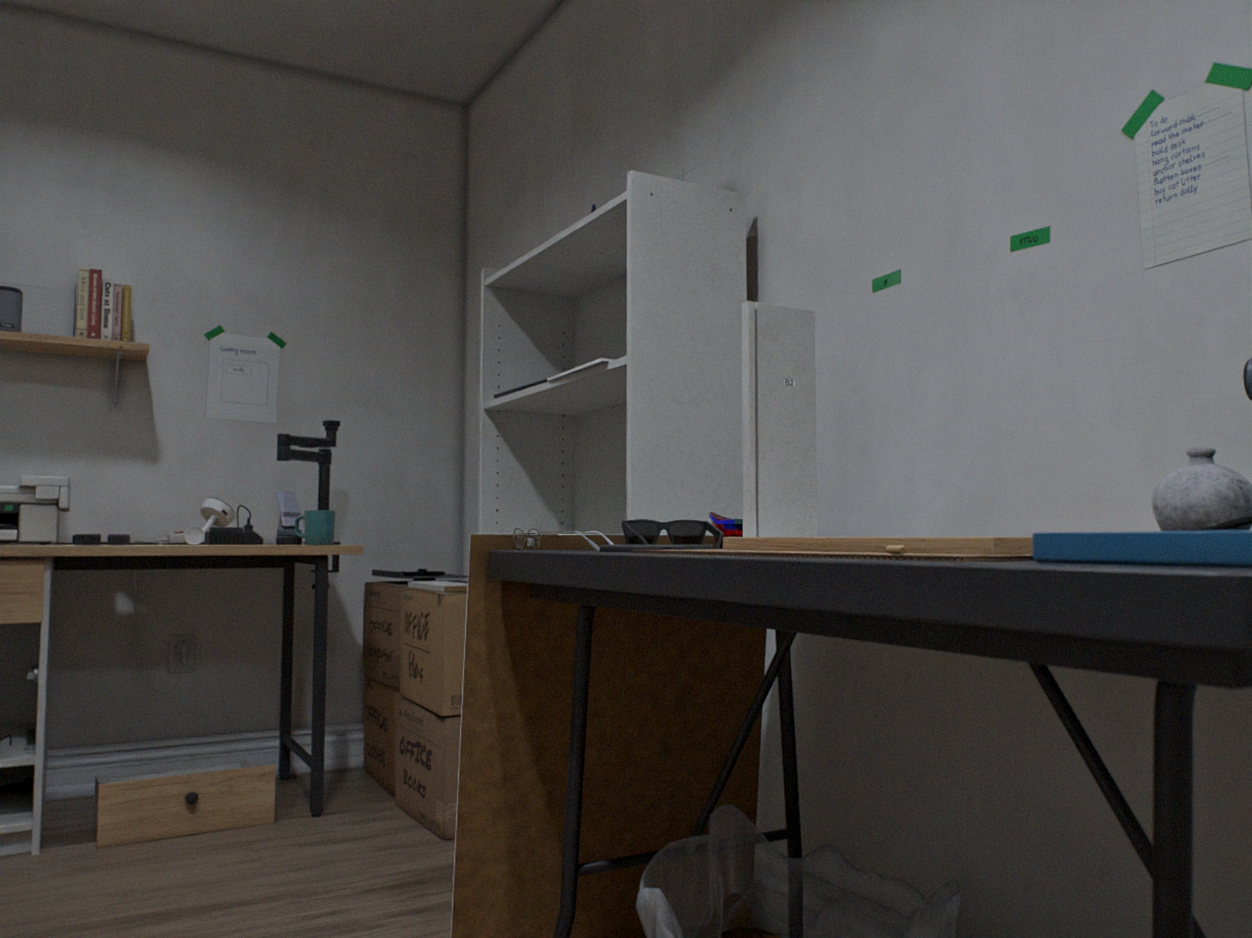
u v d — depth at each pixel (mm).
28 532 2541
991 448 1518
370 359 3453
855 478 1781
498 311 2598
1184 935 687
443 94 3582
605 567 1230
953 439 1585
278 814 2750
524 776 1661
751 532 1253
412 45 3227
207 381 3194
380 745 3077
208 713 3140
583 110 2815
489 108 3478
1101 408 1357
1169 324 1276
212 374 3201
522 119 3210
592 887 1733
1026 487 1460
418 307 3547
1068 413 1402
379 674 3122
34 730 2713
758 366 1273
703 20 2277
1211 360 1228
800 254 1939
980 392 1541
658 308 1913
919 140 1672
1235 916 1180
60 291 3008
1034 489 1448
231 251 3252
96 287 2903
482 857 1631
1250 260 1191
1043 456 1436
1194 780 1228
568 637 1689
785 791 1698
